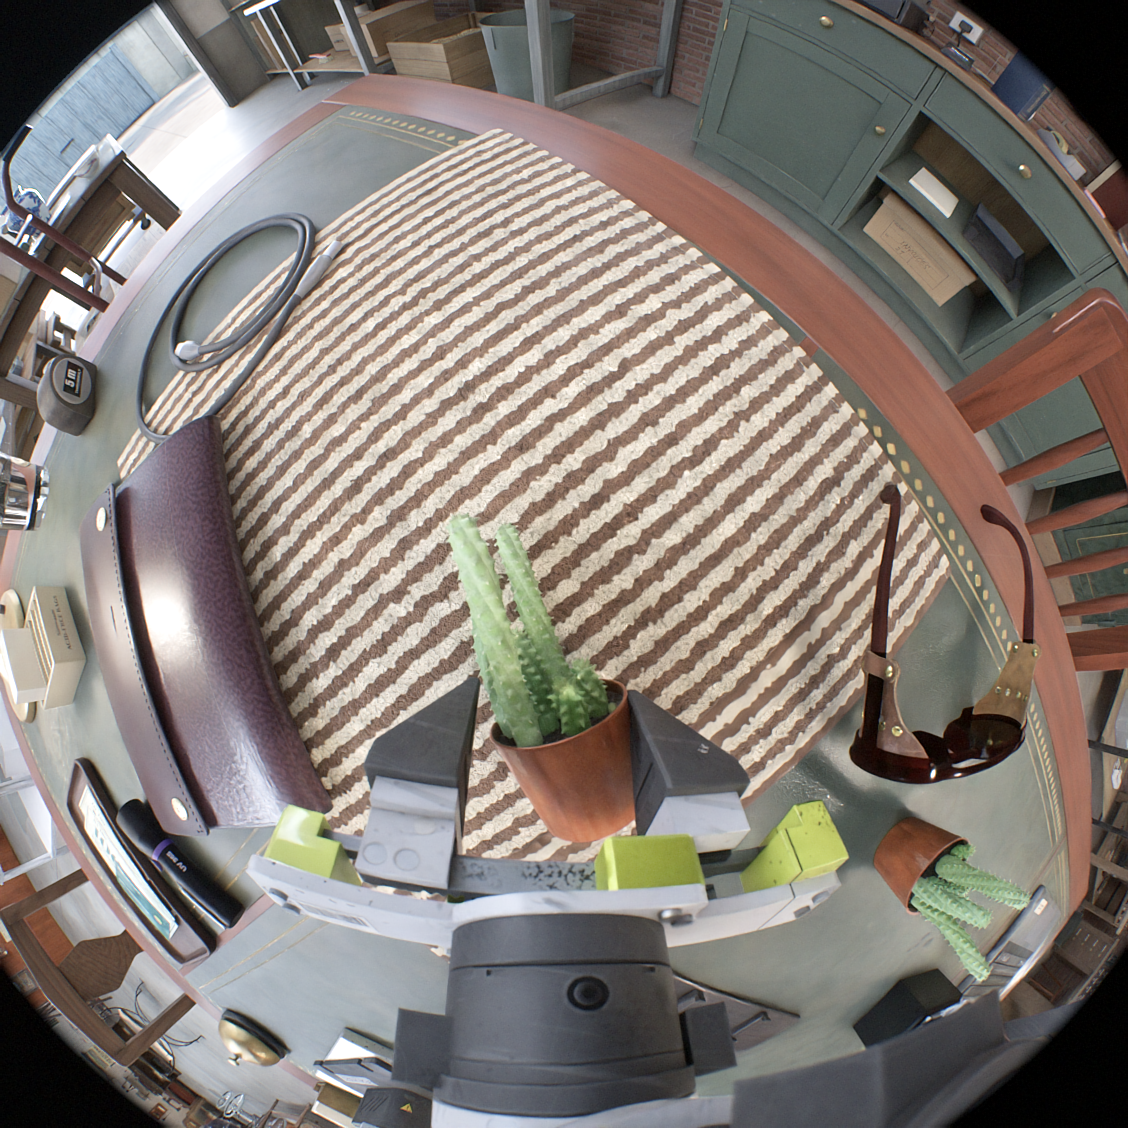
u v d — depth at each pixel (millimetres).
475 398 198
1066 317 99
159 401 208
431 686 192
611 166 209
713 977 180
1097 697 839
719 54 527
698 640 189
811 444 192
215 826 166
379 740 111
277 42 677
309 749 192
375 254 206
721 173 1016
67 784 202
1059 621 181
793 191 865
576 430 196
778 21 309
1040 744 176
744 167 907
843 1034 163
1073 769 168
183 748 168
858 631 186
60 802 201
